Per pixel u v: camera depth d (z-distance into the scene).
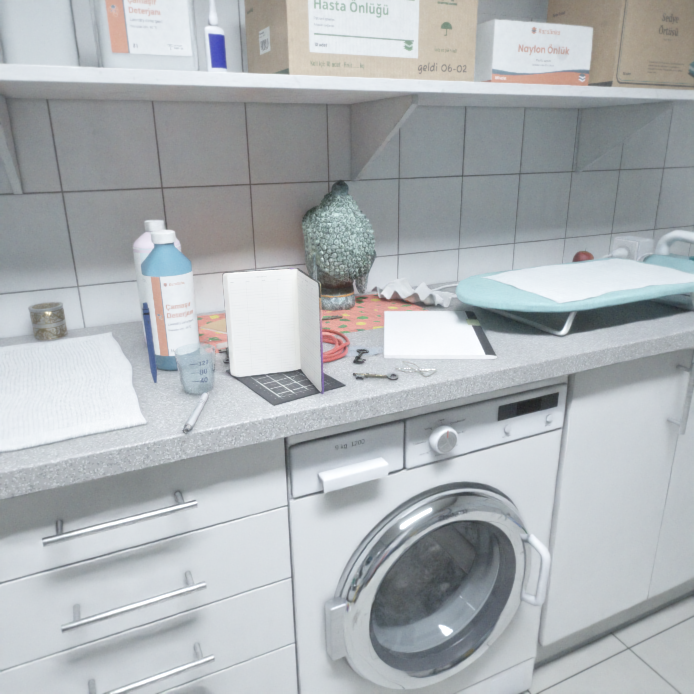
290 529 0.995
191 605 0.938
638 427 1.303
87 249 1.263
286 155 1.388
